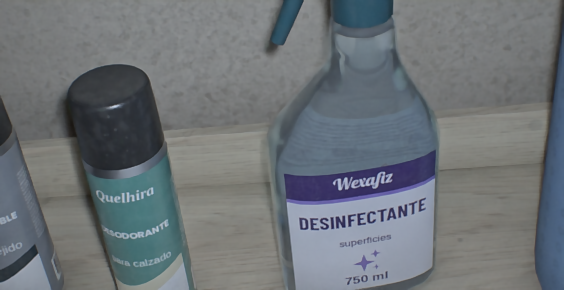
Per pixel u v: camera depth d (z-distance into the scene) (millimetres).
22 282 564
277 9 652
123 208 496
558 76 497
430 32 664
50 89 696
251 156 667
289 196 512
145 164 486
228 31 663
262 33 664
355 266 544
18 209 537
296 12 462
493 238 607
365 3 449
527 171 664
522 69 684
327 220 519
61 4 649
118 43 670
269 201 663
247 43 670
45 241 569
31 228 551
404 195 516
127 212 498
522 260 586
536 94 698
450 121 646
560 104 489
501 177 661
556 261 529
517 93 698
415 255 550
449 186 658
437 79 690
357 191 507
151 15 655
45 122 716
